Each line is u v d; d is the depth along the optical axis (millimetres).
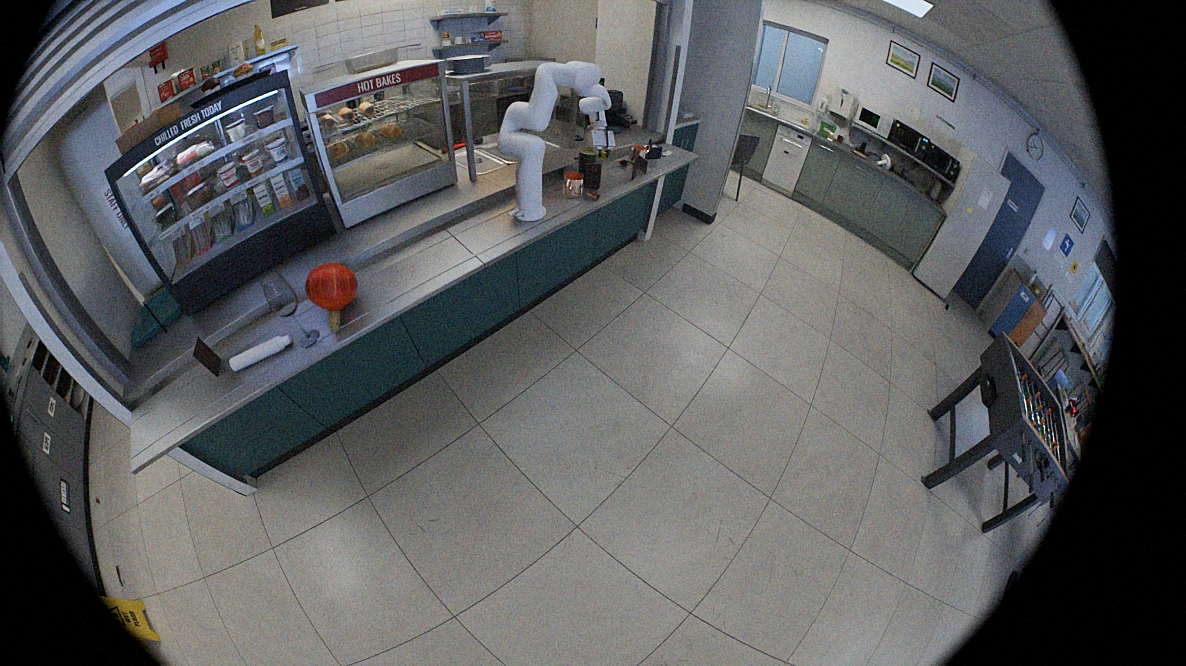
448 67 1150
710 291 2103
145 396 423
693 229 2688
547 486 1178
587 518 1065
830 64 2474
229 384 573
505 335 1811
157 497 514
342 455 1174
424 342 1394
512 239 1100
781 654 371
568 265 1940
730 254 2432
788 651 369
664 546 942
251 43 1364
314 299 725
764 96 3387
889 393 1304
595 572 876
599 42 1913
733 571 794
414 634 588
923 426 1026
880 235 2504
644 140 1810
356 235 1019
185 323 632
